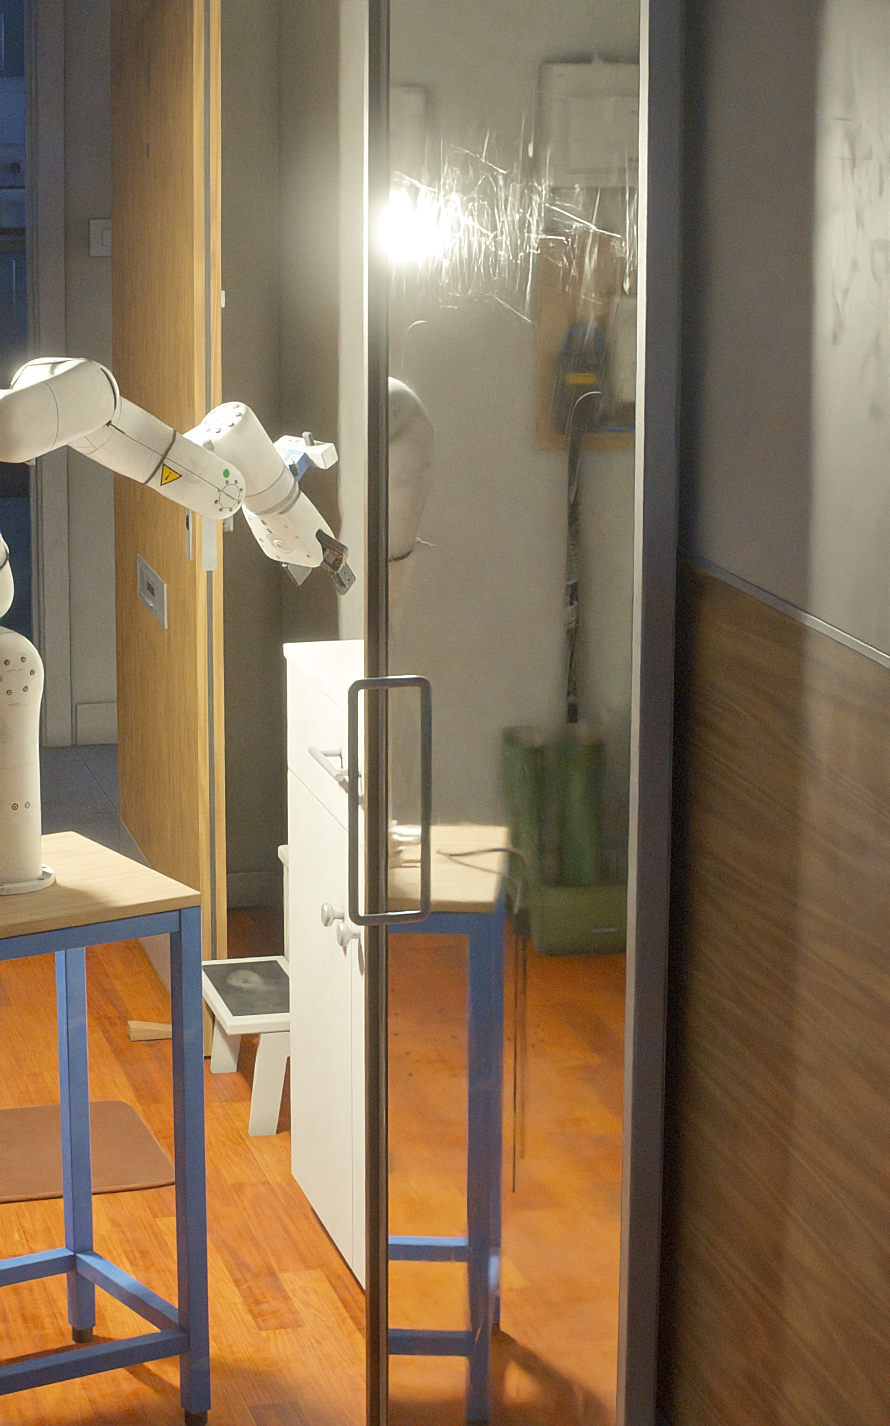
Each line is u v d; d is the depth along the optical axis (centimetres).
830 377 199.5
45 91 747.7
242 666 639.2
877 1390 199.2
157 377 568.7
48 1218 484.3
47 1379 399.8
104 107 753.5
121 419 402.5
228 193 619.2
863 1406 201.6
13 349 1133.9
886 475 191.7
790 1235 213.3
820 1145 207.3
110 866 410.9
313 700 454.8
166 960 589.1
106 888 401.0
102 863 412.2
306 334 603.9
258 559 635.6
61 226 755.2
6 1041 565.4
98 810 722.4
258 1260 469.5
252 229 621.8
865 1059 199.2
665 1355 240.3
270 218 622.3
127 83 588.5
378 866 305.6
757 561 213.8
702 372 222.3
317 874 458.1
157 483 405.6
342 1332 444.2
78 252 759.0
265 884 648.3
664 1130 238.2
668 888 234.5
